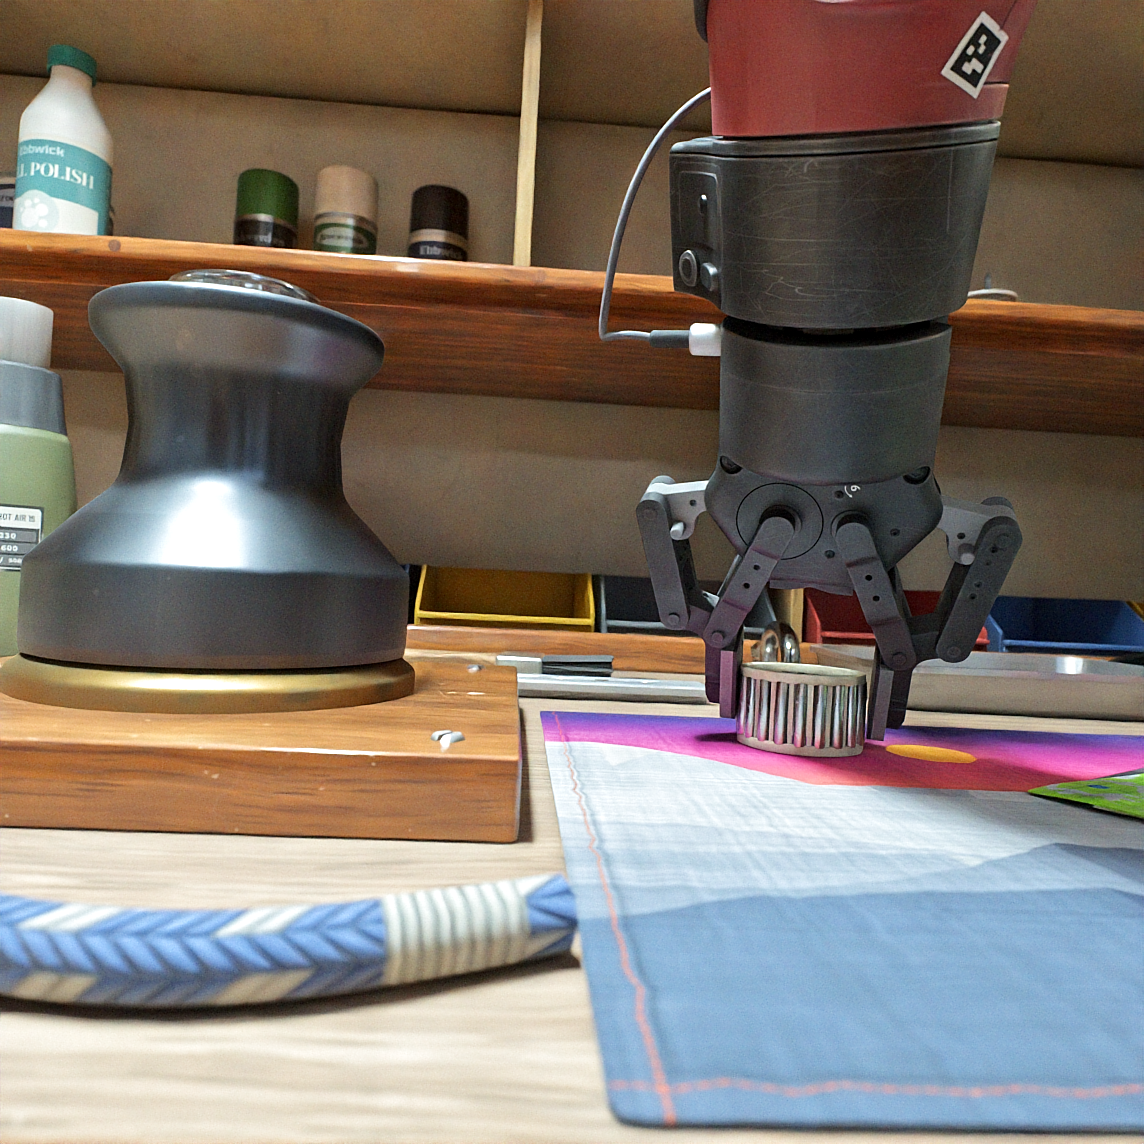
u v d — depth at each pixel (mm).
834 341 258
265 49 802
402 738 226
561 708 438
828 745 332
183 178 867
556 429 885
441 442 877
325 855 195
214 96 870
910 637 317
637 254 894
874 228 232
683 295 580
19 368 485
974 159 231
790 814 244
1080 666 633
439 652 575
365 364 310
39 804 202
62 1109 101
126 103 865
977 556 293
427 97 869
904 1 202
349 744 214
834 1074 113
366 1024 123
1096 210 925
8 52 828
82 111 647
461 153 884
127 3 746
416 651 575
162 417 281
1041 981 144
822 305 245
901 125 219
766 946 153
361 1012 126
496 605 844
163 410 280
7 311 488
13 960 121
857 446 265
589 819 229
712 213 270
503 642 631
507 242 886
